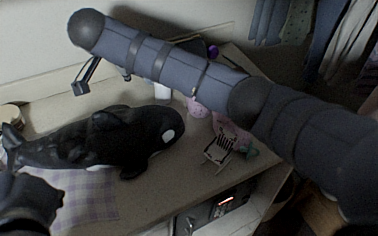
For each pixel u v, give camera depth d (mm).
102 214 633
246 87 469
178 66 488
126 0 760
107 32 493
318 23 783
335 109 332
